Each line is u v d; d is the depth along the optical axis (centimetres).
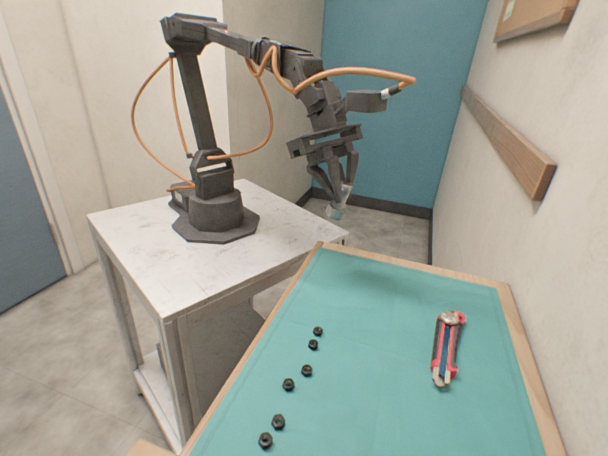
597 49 47.6
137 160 163.8
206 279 63.6
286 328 47.8
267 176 186.8
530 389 41.3
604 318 33.6
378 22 211.0
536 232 54.2
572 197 45.2
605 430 30.4
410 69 216.1
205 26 60.1
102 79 150.1
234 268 67.3
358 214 256.0
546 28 69.7
